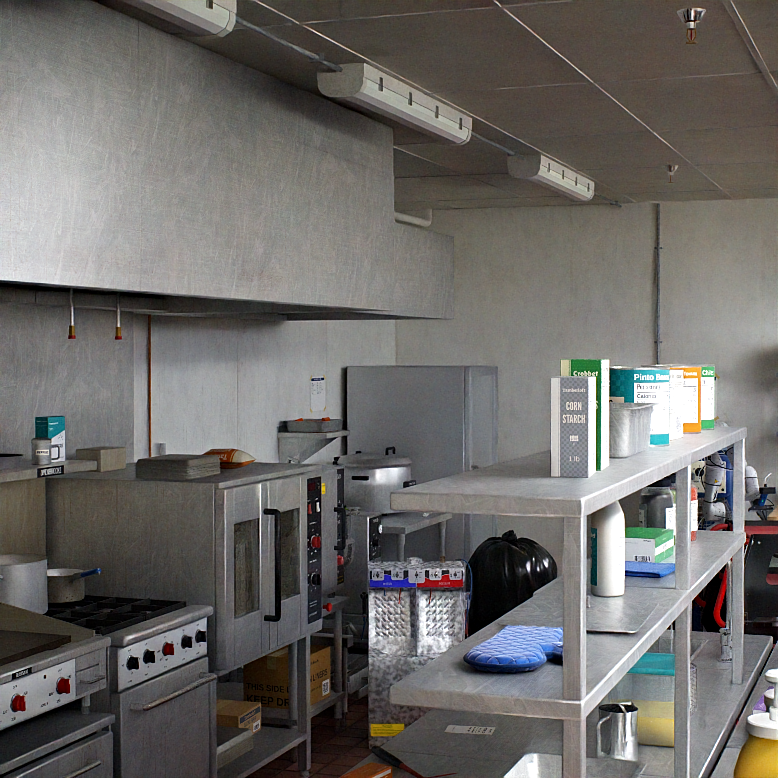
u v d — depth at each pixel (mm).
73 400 6163
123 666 4829
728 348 9200
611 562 3051
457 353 9806
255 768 5837
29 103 3670
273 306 6395
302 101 5303
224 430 7517
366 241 5916
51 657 4434
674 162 7395
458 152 7033
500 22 4257
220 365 7468
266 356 7994
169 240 4363
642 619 2759
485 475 2527
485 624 7967
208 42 4521
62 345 6080
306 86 5279
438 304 7547
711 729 3646
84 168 3915
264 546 5738
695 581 3267
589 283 9491
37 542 5571
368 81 4887
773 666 4376
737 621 4135
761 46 4580
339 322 8995
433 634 7098
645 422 3085
